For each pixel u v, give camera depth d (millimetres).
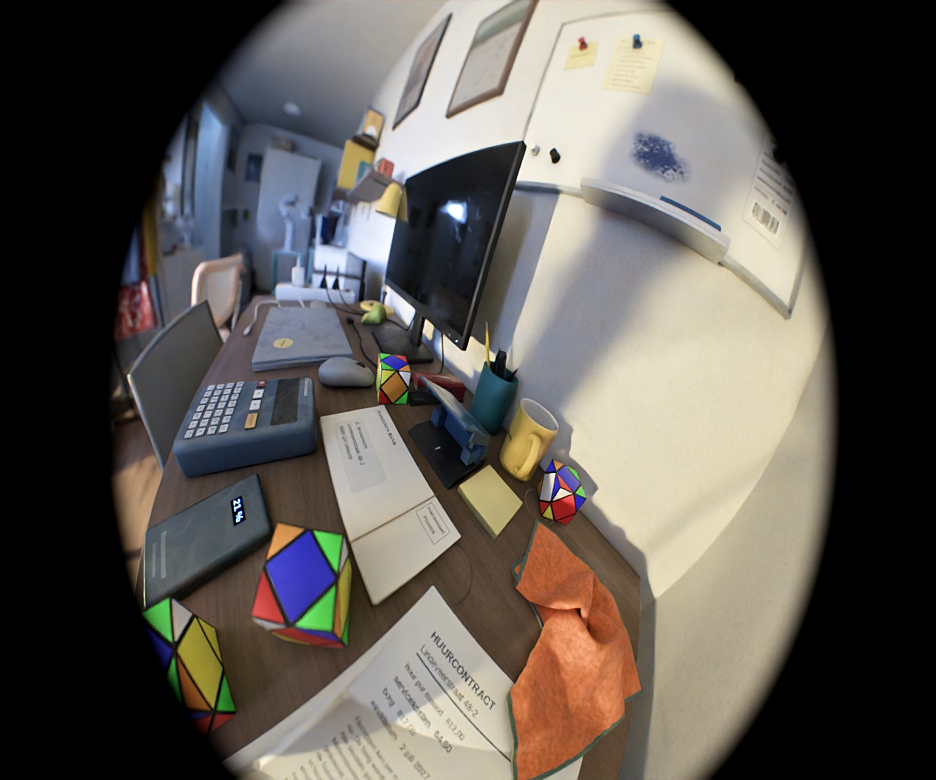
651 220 185
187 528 57
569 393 344
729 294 129
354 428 249
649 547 245
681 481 208
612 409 289
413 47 596
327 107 1181
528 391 407
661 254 196
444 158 505
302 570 85
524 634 155
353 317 585
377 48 604
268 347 261
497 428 395
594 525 314
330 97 1034
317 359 320
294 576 80
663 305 209
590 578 182
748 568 81
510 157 229
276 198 1690
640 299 234
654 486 242
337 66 678
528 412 357
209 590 55
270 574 71
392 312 746
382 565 150
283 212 1456
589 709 101
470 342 511
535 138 287
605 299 275
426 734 76
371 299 1069
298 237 2274
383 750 59
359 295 796
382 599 132
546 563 219
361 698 78
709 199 113
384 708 80
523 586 187
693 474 193
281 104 866
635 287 236
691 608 141
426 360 523
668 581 214
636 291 236
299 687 62
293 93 792
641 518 258
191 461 81
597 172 227
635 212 198
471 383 524
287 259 2294
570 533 280
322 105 1125
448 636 136
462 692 105
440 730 81
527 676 118
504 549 225
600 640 138
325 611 78
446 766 63
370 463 223
